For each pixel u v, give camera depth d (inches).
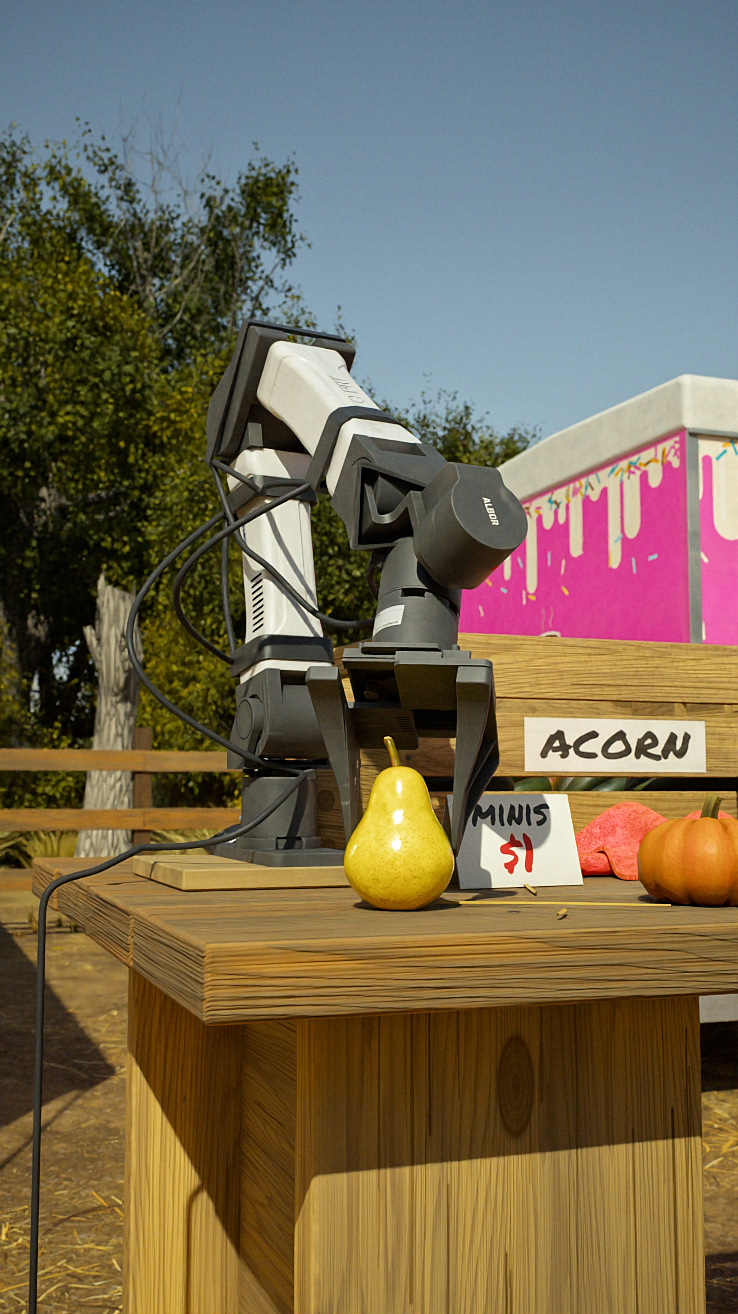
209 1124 52.36
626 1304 31.97
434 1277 30.39
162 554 636.24
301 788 42.42
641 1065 32.67
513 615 207.86
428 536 33.71
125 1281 51.48
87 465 622.33
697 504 162.91
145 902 34.61
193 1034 52.45
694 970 29.00
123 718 449.82
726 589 163.41
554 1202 31.56
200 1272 51.73
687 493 162.63
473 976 27.23
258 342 42.26
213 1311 51.77
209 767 351.54
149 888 39.33
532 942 27.75
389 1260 30.06
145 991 51.97
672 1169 32.71
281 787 42.15
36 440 571.71
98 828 340.34
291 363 41.68
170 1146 51.77
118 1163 135.45
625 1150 32.32
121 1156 138.01
